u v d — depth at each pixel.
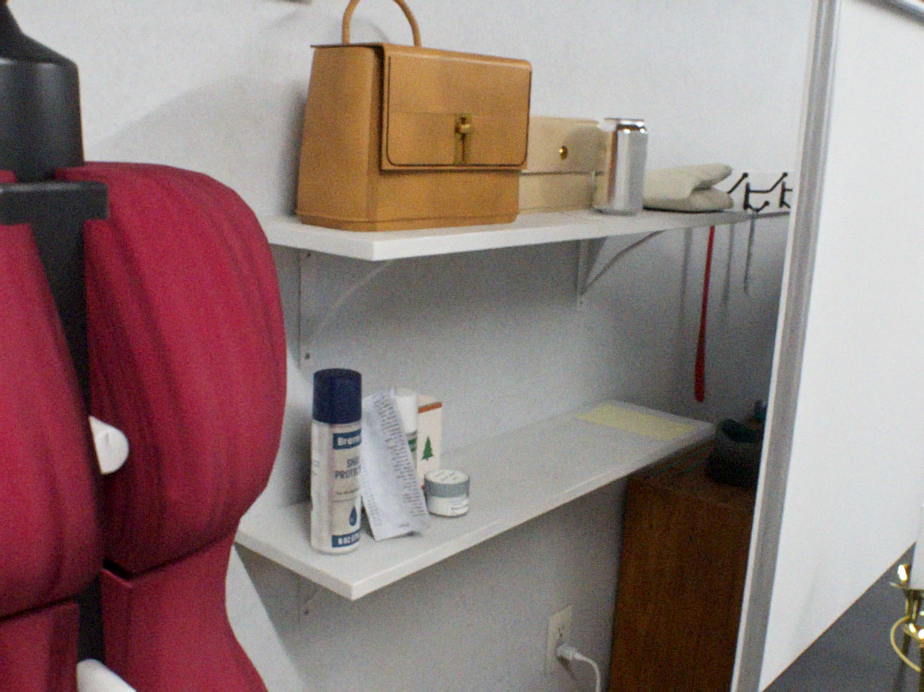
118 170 0.506
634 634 1.765
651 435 1.448
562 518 1.606
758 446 1.662
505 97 1.000
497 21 1.258
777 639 1.182
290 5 1.003
